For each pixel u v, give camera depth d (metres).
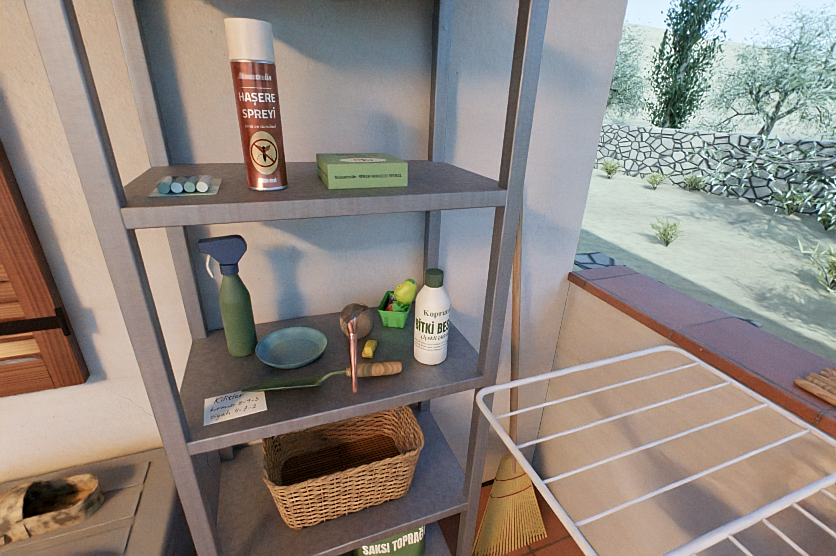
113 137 0.737
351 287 1.035
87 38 0.672
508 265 0.718
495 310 0.750
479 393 0.720
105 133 0.454
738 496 0.884
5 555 0.730
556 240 1.222
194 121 0.772
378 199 0.583
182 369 0.961
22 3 0.630
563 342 1.378
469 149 1.000
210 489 1.129
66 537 0.763
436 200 0.617
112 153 0.468
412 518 0.926
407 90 0.890
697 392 0.750
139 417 0.970
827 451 0.726
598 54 1.023
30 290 0.756
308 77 0.811
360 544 0.884
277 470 0.966
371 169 0.618
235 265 0.781
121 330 0.876
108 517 0.797
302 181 0.659
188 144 0.784
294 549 0.853
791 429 0.774
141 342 0.542
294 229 0.923
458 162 1.003
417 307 0.800
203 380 0.769
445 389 0.787
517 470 1.288
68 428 0.919
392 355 0.867
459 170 0.826
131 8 0.644
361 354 0.866
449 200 0.625
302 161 0.871
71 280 0.804
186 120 0.767
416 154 0.956
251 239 0.898
